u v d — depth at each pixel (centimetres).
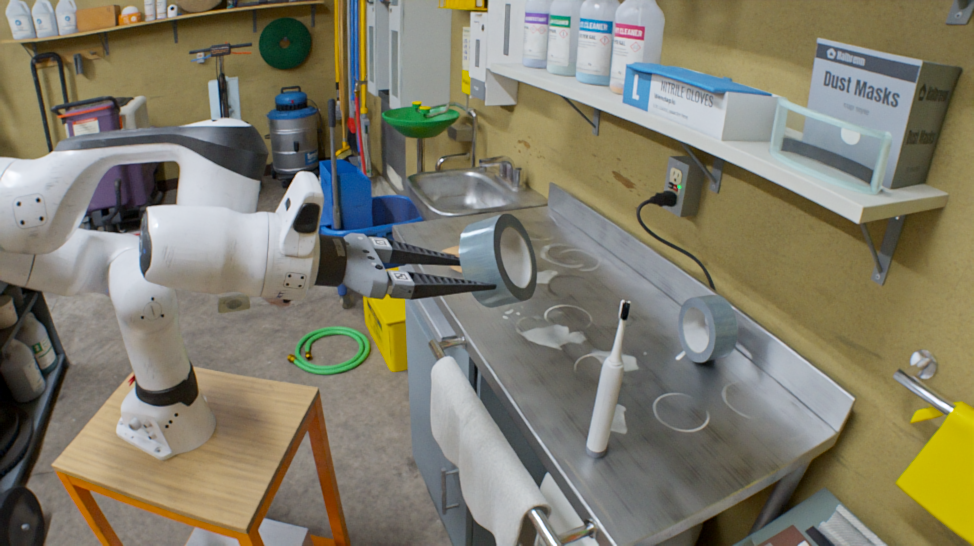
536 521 63.6
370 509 163.6
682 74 73.7
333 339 245.6
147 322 73.2
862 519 74.0
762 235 92.1
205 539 119.4
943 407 54.3
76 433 174.8
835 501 77.4
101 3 330.5
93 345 226.6
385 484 173.4
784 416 78.2
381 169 376.0
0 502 116.7
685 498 64.9
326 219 256.0
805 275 84.0
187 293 275.1
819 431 74.5
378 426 197.9
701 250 108.1
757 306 95.6
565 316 103.8
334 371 222.7
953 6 52.2
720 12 90.0
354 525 157.4
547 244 132.0
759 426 76.5
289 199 53.5
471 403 81.2
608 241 129.6
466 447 79.1
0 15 305.3
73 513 142.6
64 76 335.1
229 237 49.4
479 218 145.0
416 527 158.5
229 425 99.0
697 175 103.1
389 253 64.1
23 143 347.6
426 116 199.7
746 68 87.8
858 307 74.1
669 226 116.5
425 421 149.7
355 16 330.5
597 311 105.7
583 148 143.1
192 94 395.8
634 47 87.5
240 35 390.6
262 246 50.8
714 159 100.3
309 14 405.0
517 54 143.9
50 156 48.0
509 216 70.2
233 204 55.9
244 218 51.8
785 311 89.2
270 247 51.1
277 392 109.0
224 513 80.2
